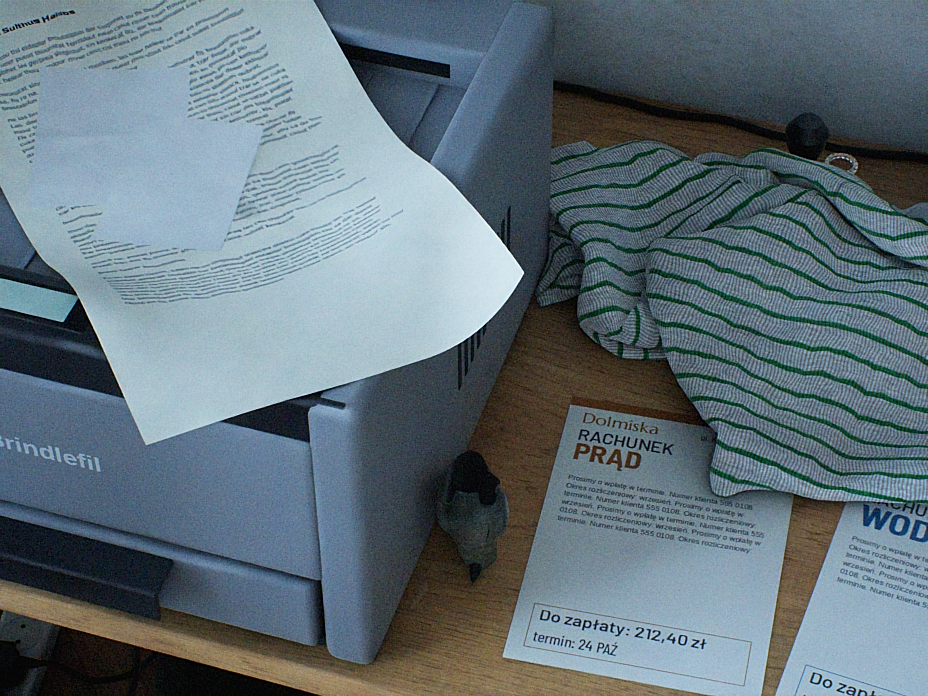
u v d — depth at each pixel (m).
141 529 1.200
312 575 1.179
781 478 1.310
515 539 1.302
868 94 1.560
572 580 1.279
